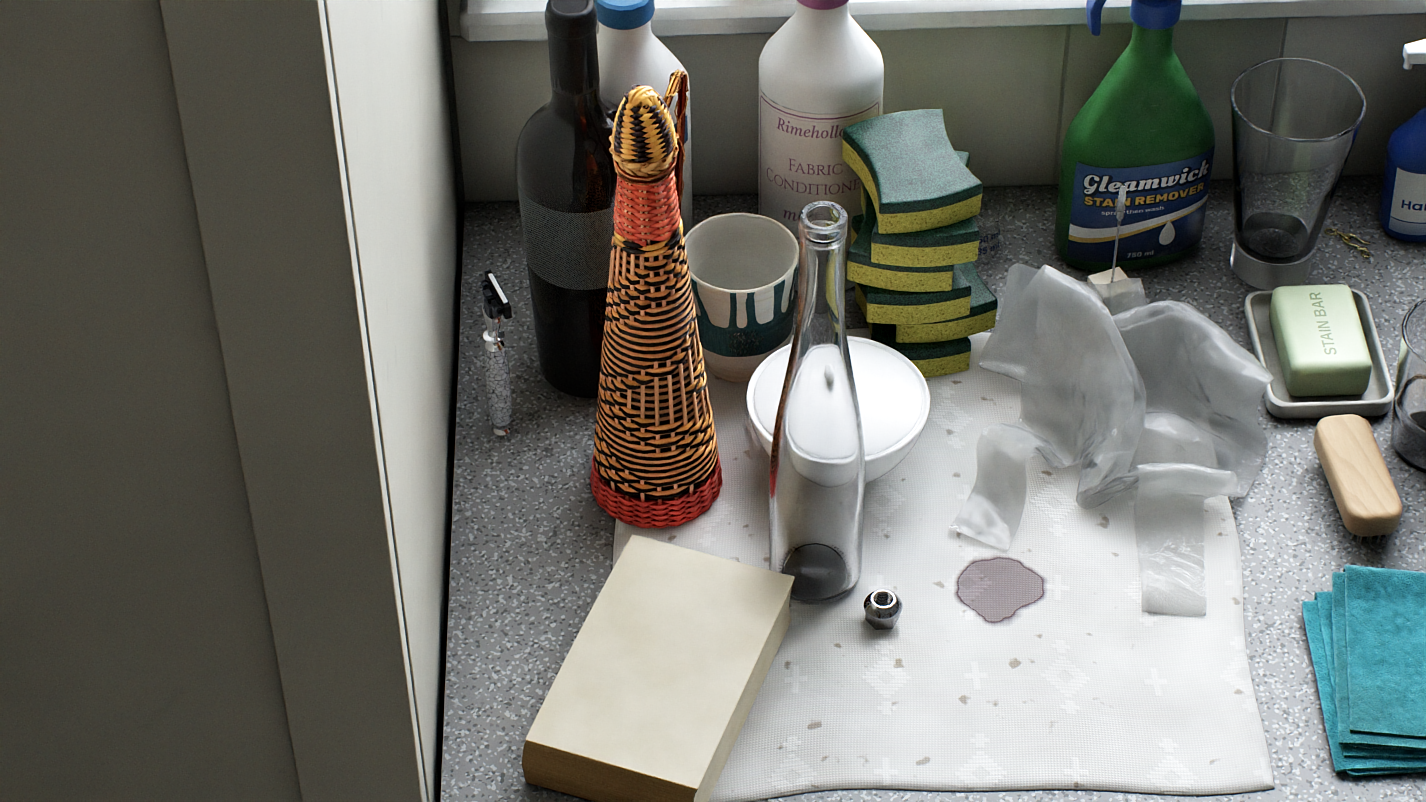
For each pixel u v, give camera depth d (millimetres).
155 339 1430
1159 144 1981
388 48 1601
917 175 1889
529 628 1829
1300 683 1788
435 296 1882
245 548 1539
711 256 1972
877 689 1789
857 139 1914
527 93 2052
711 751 1705
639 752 1705
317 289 1399
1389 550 1866
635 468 1856
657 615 1781
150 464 1492
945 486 1912
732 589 1795
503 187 2113
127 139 1340
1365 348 1949
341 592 1554
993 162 2110
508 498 1910
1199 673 1794
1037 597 1841
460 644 1821
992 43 2033
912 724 1769
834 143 1947
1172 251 2052
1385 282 2048
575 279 1890
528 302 2046
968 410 1962
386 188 1563
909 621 1828
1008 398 1969
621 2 1866
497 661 1810
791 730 1767
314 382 1443
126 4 1286
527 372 1995
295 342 1423
